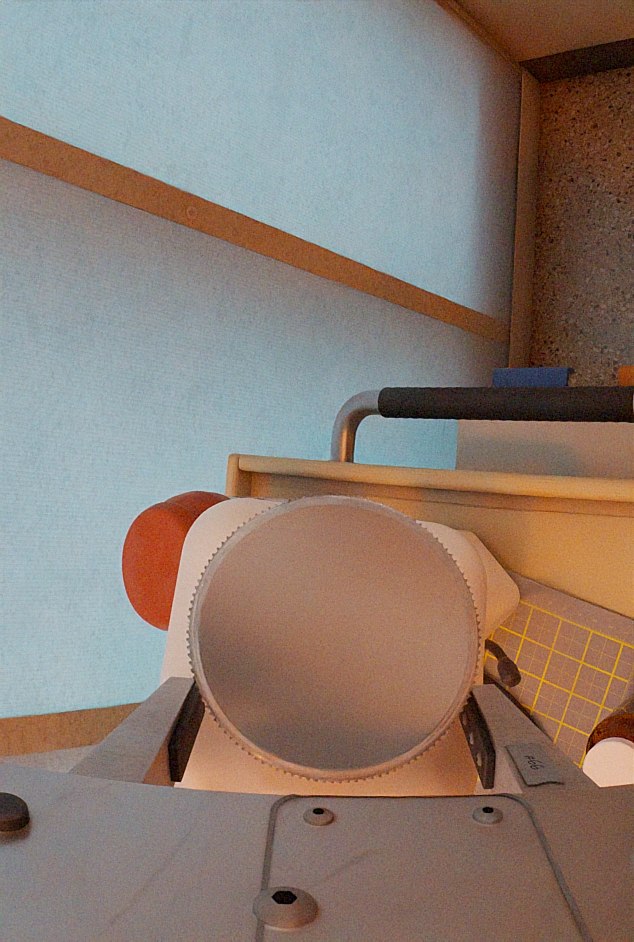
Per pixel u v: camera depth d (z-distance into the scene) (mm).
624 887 64
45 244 745
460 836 74
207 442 919
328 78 1129
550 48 1580
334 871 66
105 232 808
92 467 783
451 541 198
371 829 75
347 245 1153
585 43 1548
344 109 1158
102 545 785
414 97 1316
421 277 1311
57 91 755
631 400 645
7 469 699
